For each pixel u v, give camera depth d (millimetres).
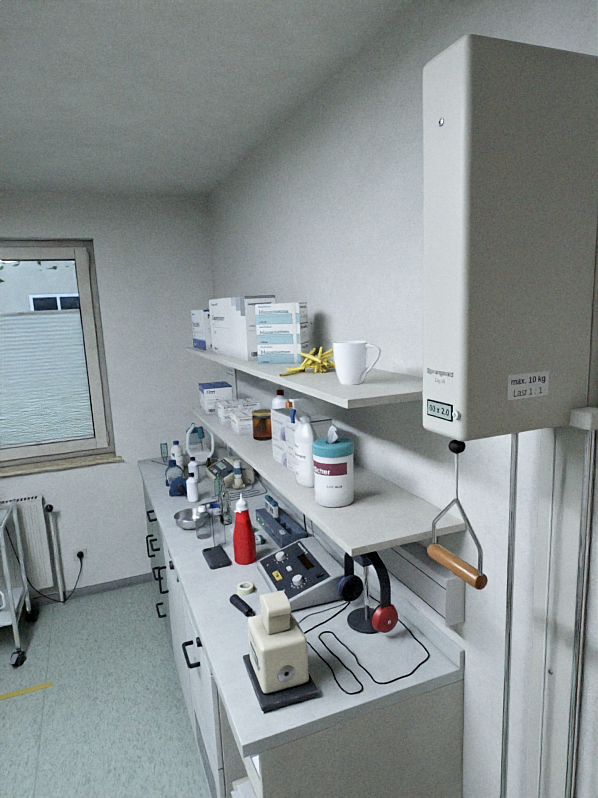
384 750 1305
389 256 1489
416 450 1465
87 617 3248
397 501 1445
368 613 1562
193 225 3405
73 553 3427
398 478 1570
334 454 1387
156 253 3347
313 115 1843
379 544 1206
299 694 1264
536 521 1083
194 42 1434
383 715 1287
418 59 1279
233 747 1655
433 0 1207
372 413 1676
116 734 2337
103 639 3022
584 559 908
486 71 730
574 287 850
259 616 1368
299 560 1815
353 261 1686
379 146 1477
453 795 1420
